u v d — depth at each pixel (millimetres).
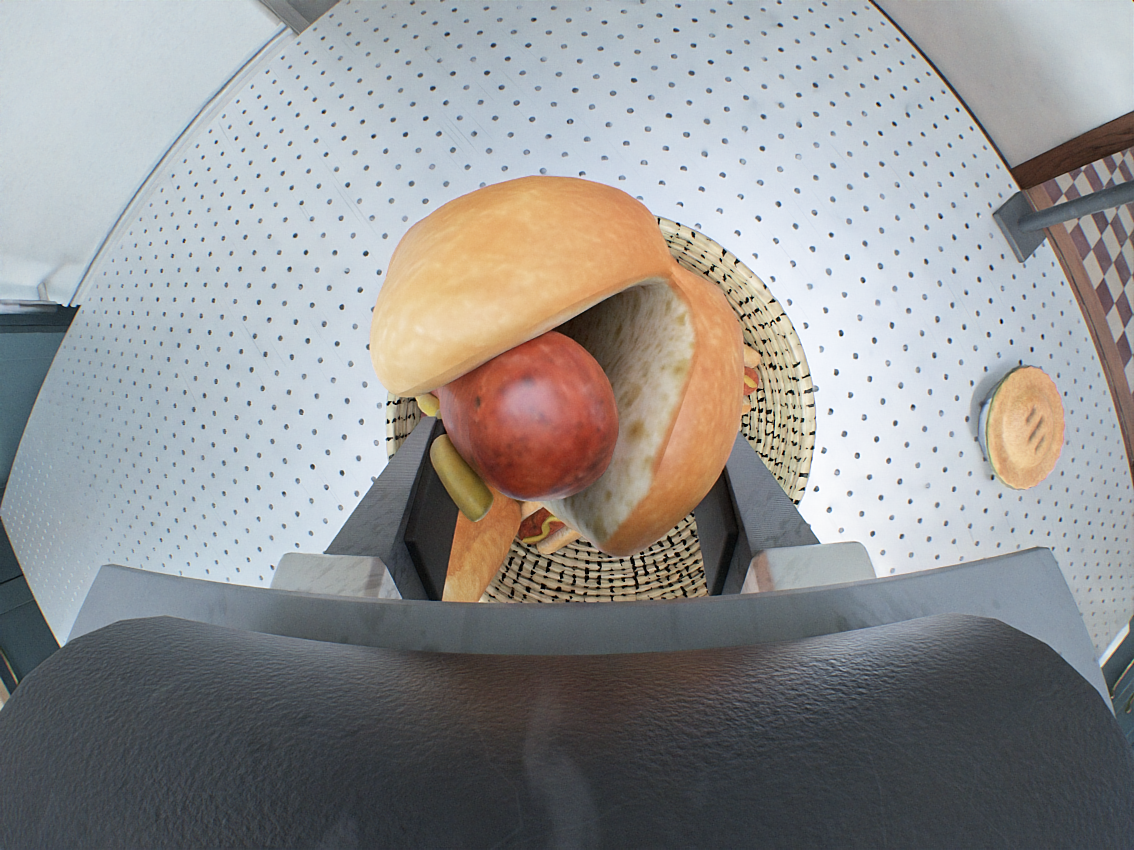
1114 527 415
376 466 504
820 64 411
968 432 436
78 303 656
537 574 426
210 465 530
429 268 58
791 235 439
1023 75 728
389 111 464
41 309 523
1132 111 435
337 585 65
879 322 438
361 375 496
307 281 493
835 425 453
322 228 485
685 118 437
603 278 62
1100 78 477
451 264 58
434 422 99
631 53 433
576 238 61
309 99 471
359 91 465
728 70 425
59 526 590
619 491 70
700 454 68
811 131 423
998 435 396
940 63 990
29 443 585
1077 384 410
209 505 536
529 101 450
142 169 566
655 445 67
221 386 517
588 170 453
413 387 62
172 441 534
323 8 1094
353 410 501
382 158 471
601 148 449
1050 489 428
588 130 448
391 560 74
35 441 582
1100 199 250
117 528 565
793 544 70
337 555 70
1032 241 391
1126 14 243
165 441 536
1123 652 821
